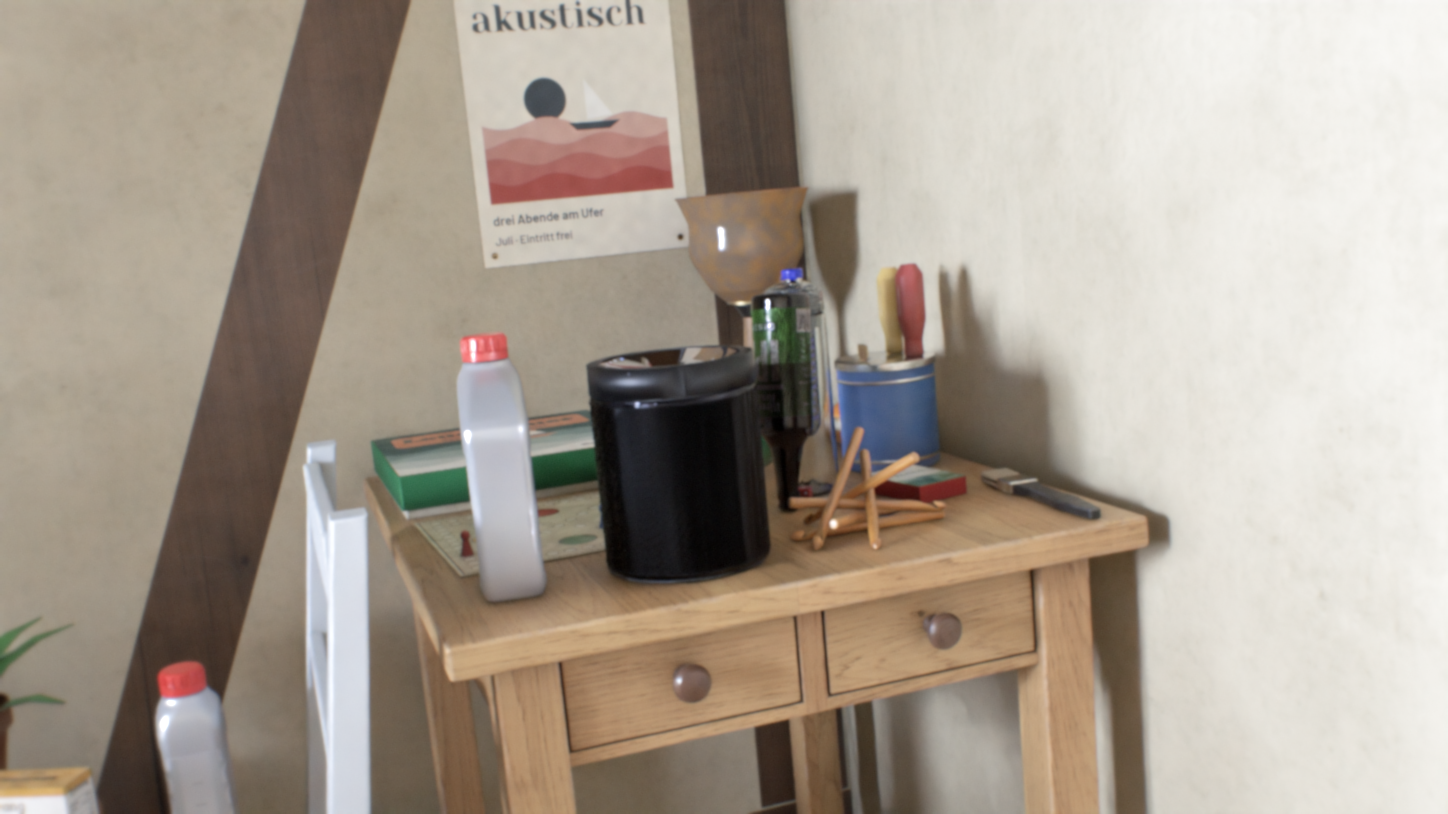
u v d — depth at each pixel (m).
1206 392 1.233
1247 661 1.231
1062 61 1.372
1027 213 1.472
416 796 1.969
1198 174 1.202
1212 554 1.257
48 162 1.713
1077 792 1.353
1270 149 1.114
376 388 1.878
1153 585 1.350
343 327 1.853
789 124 2.019
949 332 1.676
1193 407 1.253
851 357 1.623
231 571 1.846
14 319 1.723
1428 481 1.008
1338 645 1.120
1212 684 1.284
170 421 1.798
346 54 1.809
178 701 1.298
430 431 1.909
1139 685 1.397
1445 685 1.020
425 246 1.875
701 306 2.013
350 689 1.069
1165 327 1.276
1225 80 1.153
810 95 1.971
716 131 1.985
